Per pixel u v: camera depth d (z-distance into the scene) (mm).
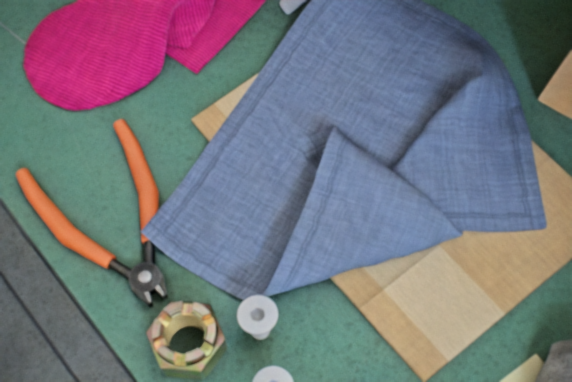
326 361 582
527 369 576
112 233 624
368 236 592
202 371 564
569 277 603
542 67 674
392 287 598
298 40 680
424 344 581
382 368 580
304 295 602
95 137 656
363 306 593
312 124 650
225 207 628
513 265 603
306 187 629
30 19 702
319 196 604
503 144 639
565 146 645
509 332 588
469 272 601
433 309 591
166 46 684
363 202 600
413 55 673
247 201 627
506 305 591
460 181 619
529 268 601
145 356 586
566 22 690
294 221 618
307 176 633
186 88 673
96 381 1418
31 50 684
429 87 661
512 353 582
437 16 692
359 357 583
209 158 641
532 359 579
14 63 685
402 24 685
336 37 682
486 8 698
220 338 568
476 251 607
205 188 634
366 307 592
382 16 689
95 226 626
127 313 599
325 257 587
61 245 621
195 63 677
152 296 604
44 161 649
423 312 590
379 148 641
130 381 1417
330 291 602
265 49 686
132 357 586
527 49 681
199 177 637
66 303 1474
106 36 683
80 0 704
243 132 649
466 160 627
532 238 610
